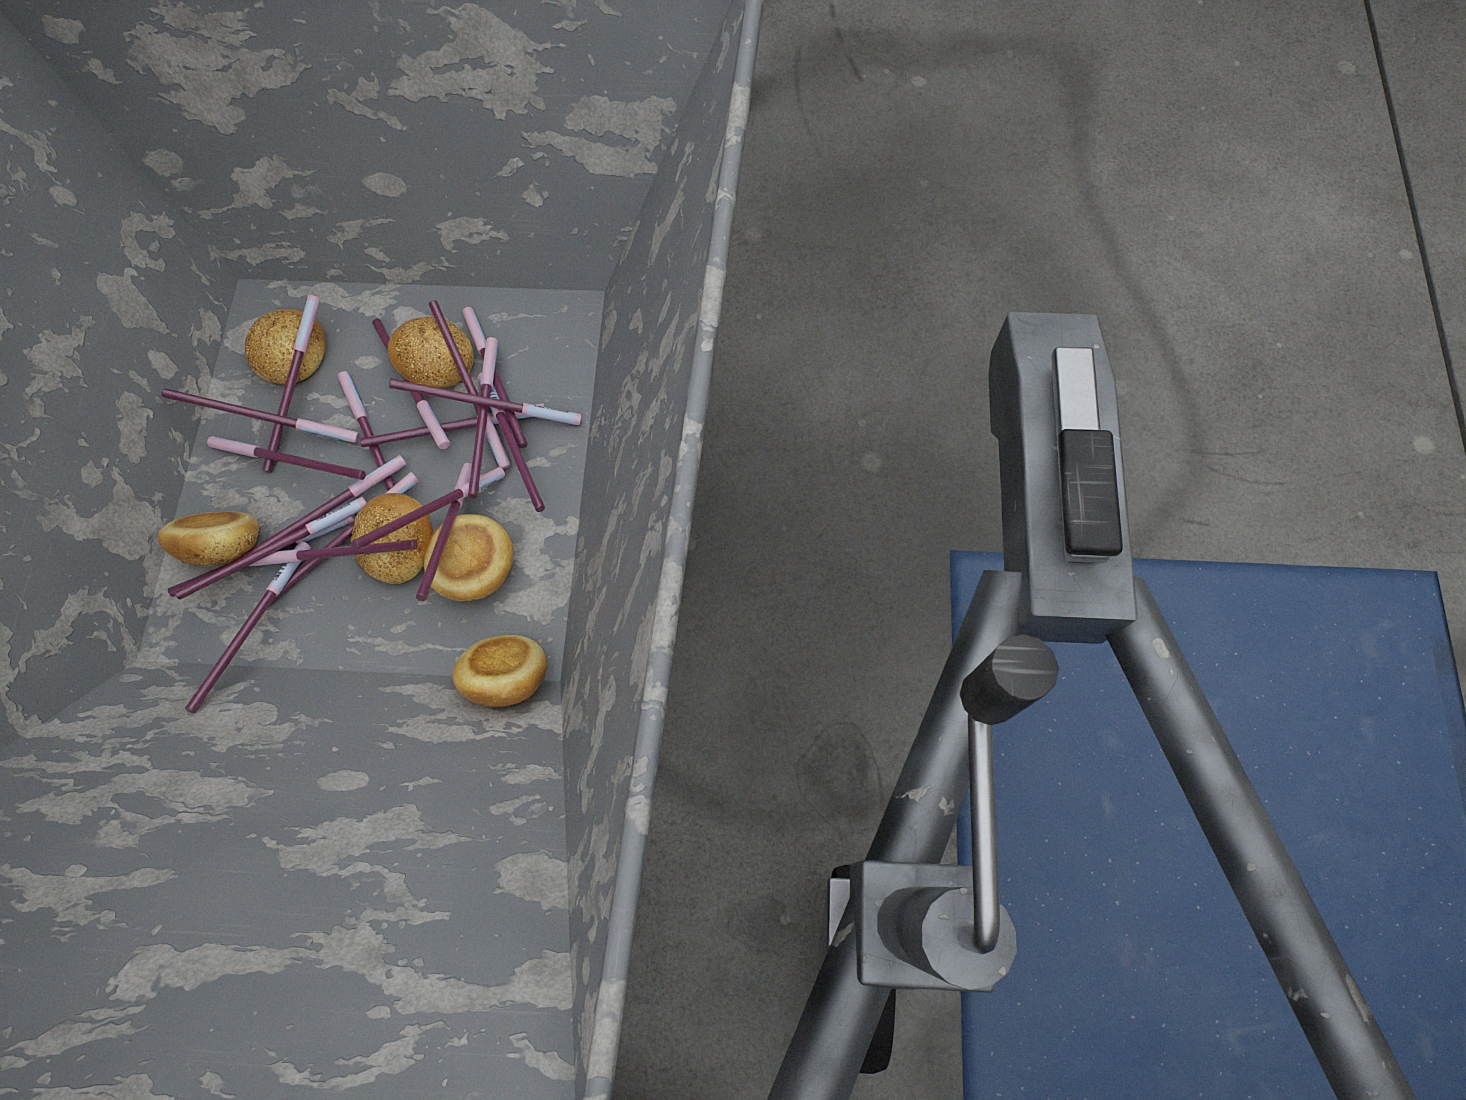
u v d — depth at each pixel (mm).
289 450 864
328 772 683
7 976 529
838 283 1332
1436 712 1116
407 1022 509
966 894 481
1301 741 1108
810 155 1407
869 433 1253
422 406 851
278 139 831
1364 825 1075
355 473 816
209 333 892
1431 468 1220
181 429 857
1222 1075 996
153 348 838
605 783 563
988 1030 1015
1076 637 761
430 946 552
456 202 861
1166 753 716
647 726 507
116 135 836
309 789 667
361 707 750
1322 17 1474
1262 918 671
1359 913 1045
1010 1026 1015
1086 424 737
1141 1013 1017
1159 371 1275
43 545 736
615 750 558
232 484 854
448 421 870
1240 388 1264
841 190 1385
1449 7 1475
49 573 738
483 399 835
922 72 1455
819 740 1121
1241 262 1329
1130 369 1277
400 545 769
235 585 821
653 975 1041
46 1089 473
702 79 764
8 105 763
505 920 570
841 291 1328
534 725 735
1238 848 682
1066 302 1314
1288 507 1206
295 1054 492
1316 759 1101
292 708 747
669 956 1047
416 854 615
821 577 1189
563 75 780
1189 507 1209
